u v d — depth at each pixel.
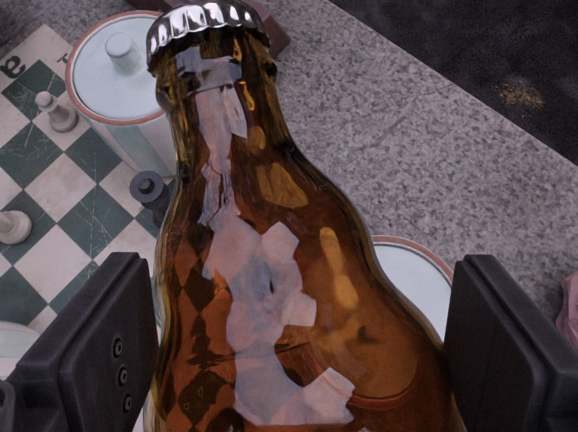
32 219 0.392
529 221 0.369
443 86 0.410
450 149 0.391
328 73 0.421
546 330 0.072
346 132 0.401
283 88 0.418
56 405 0.068
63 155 0.409
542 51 1.242
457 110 0.402
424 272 0.271
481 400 0.085
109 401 0.082
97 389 0.077
